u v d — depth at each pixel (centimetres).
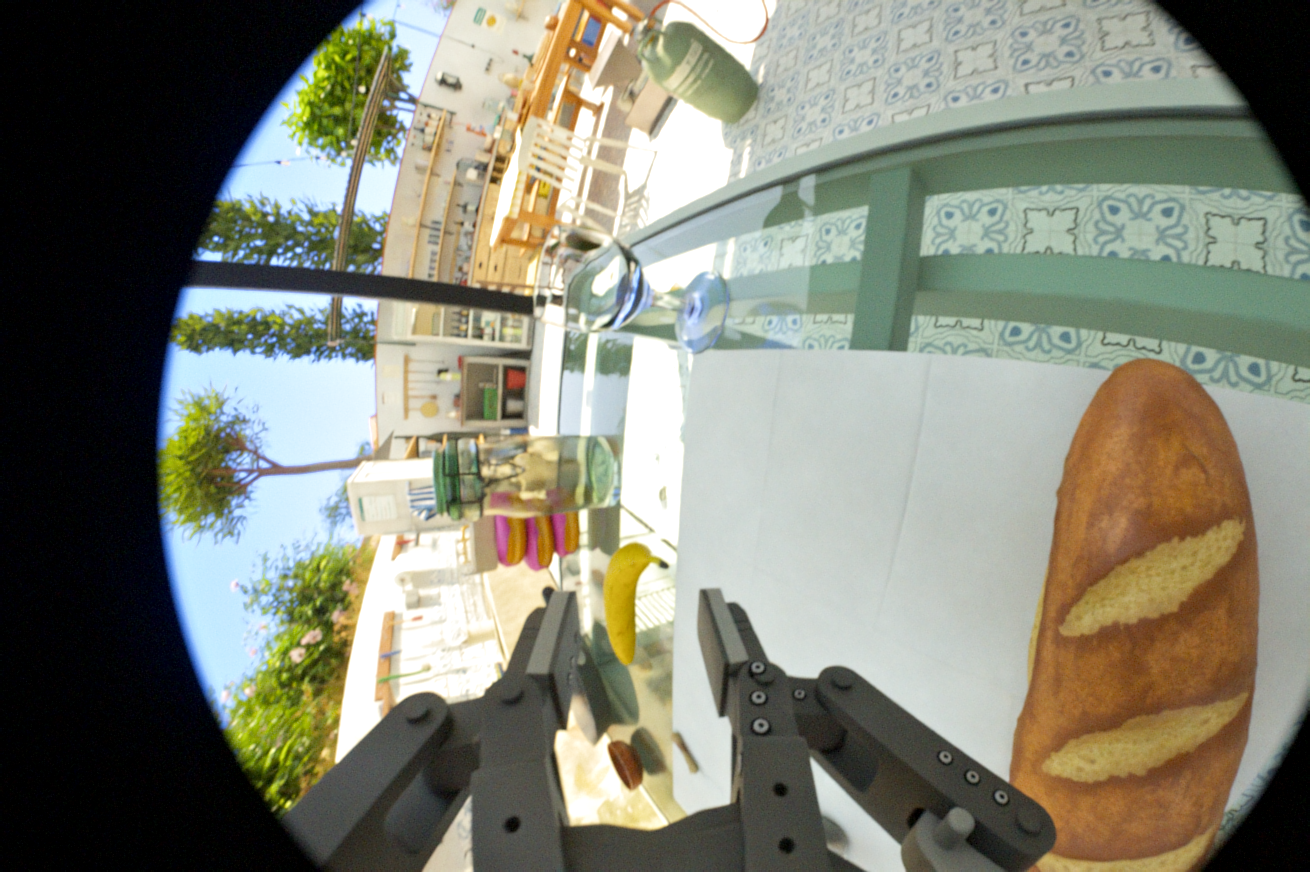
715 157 138.9
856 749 7.3
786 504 19.6
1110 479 7.0
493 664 128.9
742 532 22.3
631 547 29.0
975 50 60.1
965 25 59.4
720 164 136.6
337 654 238.5
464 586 173.6
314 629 235.9
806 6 94.6
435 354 355.1
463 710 5.2
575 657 9.0
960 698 12.9
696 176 149.5
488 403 389.7
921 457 14.3
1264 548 5.6
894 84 78.4
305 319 332.2
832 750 7.3
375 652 102.2
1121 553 6.4
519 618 93.9
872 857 15.5
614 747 39.5
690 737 29.4
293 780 91.0
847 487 16.9
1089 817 5.6
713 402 23.7
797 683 7.9
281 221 263.6
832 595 17.7
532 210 257.5
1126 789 5.0
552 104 346.1
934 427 13.8
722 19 132.1
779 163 18.3
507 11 241.5
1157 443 6.1
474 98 276.7
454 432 395.1
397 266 291.6
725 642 8.6
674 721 31.3
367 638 112.4
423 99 236.9
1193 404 5.6
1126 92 6.5
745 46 121.1
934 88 70.7
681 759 31.4
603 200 237.7
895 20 72.6
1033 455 11.1
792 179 17.9
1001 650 11.8
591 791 40.6
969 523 12.9
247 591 175.5
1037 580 11.0
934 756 5.4
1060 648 7.7
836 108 93.6
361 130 174.2
